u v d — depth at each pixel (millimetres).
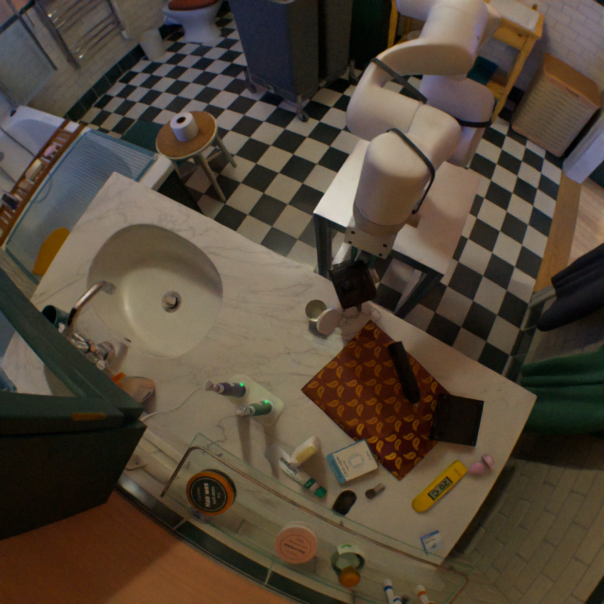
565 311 971
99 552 275
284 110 2050
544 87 1466
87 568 236
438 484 681
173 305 1007
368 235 484
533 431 854
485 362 1585
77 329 846
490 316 1641
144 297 1032
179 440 744
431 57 375
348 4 1426
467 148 641
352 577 357
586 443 710
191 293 1026
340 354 790
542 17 1205
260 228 1834
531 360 1351
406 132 373
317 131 1986
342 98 2055
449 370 766
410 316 1669
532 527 707
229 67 2218
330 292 831
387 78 406
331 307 822
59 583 187
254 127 2025
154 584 278
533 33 1149
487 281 1689
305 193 1873
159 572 306
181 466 478
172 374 802
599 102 1311
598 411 570
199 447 483
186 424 769
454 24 343
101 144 1380
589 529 492
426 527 671
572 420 658
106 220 928
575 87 1331
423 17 398
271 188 1895
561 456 793
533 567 576
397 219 421
